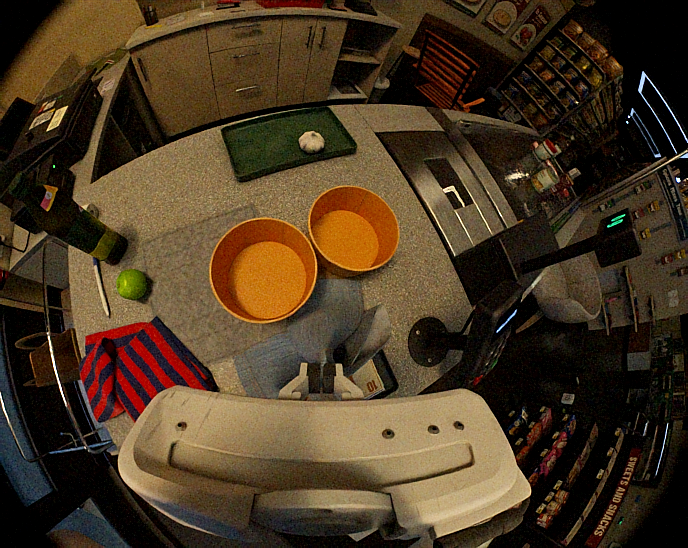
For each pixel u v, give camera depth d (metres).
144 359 0.260
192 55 0.694
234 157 0.395
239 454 0.074
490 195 0.573
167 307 0.304
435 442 0.083
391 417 0.100
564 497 0.408
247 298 0.335
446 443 0.081
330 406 0.107
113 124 0.481
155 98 0.803
